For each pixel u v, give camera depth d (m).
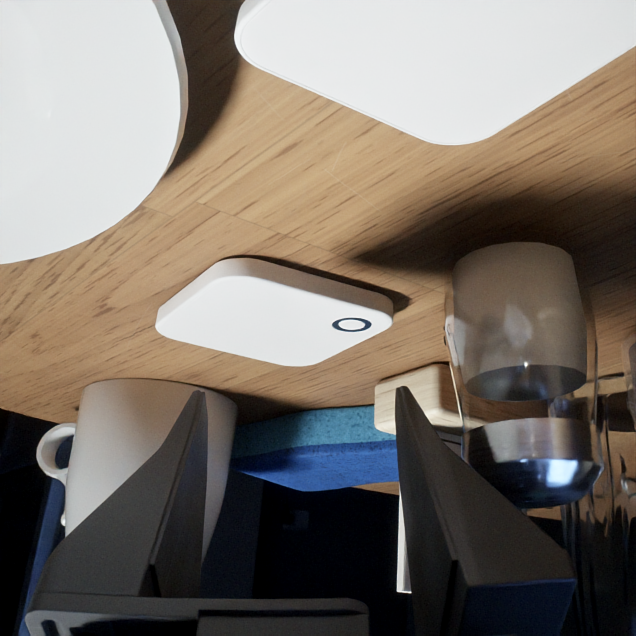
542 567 0.133
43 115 0.175
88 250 0.249
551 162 0.192
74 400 0.384
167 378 0.343
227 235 0.234
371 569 1.870
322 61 0.156
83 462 0.327
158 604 0.131
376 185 0.206
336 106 0.182
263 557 2.238
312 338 0.270
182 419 0.193
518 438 0.178
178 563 0.163
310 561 2.067
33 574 1.836
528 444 0.175
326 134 0.190
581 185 0.199
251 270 0.239
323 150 0.196
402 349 0.296
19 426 2.532
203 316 0.262
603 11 0.138
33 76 0.167
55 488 2.008
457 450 0.303
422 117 0.168
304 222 0.224
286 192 0.213
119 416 0.334
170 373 0.337
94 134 0.173
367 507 2.010
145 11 0.138
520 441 0.177
